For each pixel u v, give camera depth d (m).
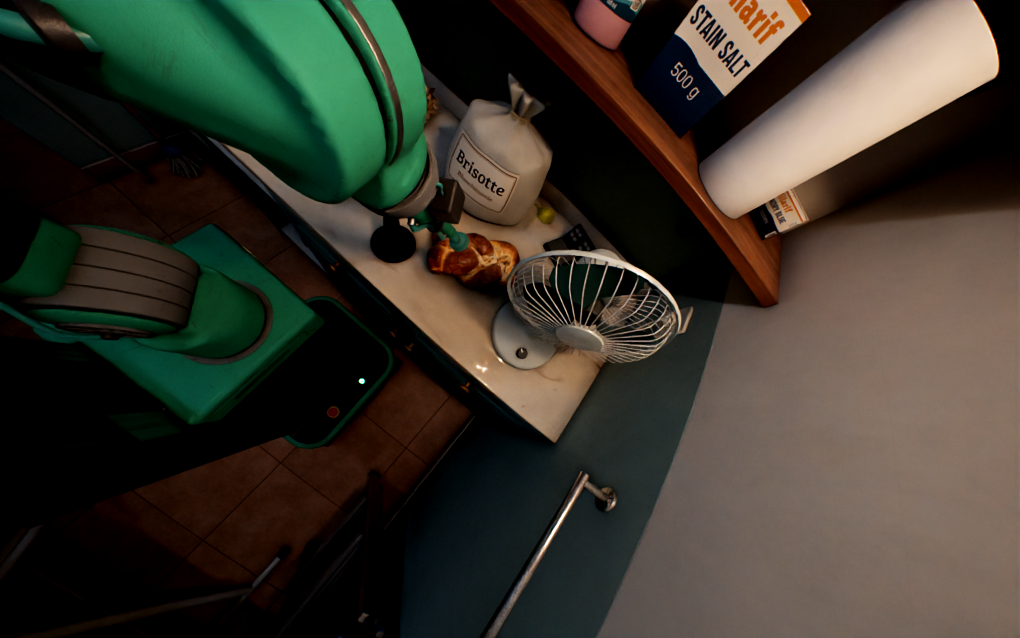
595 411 0.556
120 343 0.345
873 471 0.168
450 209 0.210
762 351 0.326
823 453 0.201
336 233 0.498
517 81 0.391
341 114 0.081
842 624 0.132
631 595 0.237
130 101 0.070
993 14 0.196
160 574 0.766
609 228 0.704
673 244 0.618
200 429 0.379
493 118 0.440
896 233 0.271
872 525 0.150
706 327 0.456
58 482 0.230
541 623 0.279
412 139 0.125
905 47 0.164
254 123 0.079
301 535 0.967
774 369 0.294
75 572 0.668
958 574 0.113
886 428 0.177
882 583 0.131
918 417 0.166
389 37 0.085
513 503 0.522
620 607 0.235
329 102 0.076
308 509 1.001
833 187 0.359
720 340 0.406
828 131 0.219
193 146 1.109
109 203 0.934
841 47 0.265
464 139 0.468
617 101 0.300
